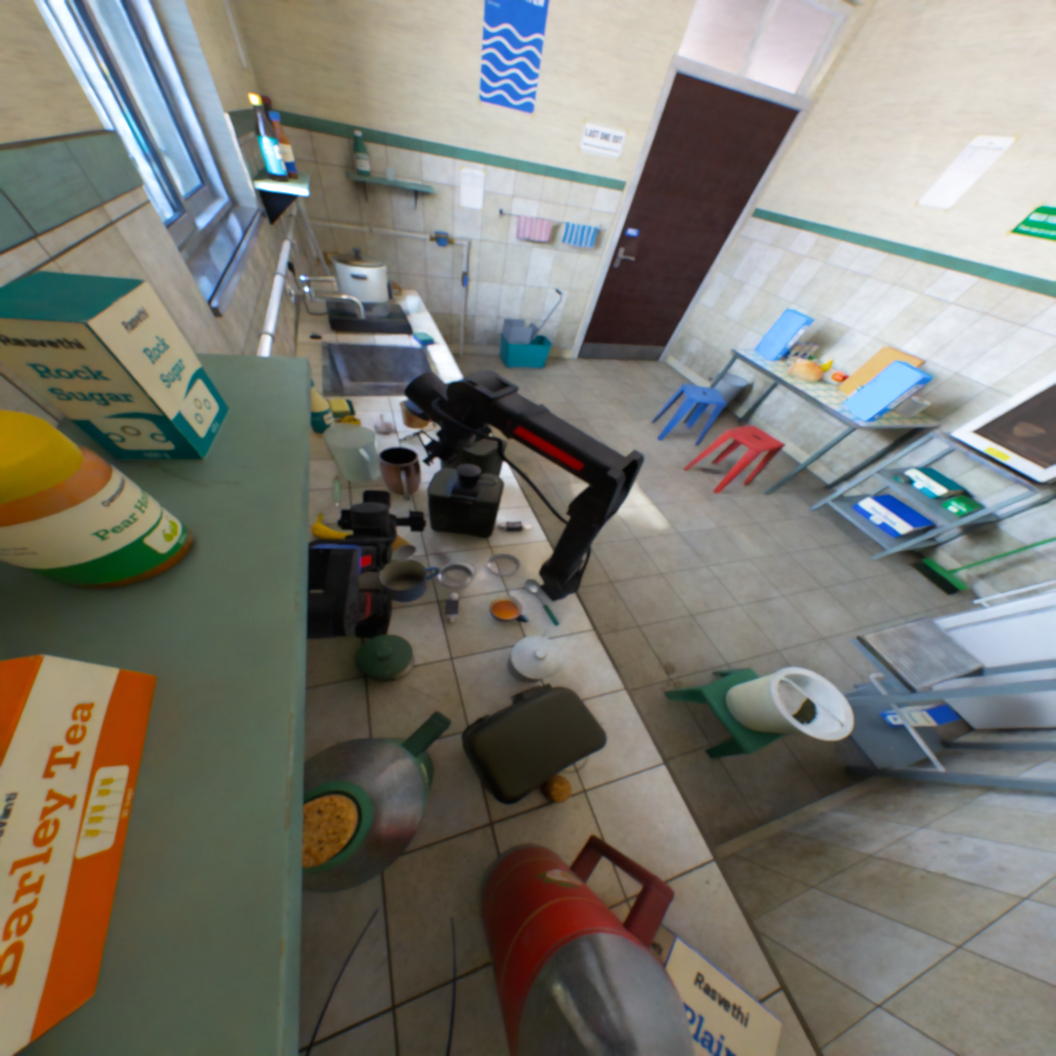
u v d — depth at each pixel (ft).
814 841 3.391
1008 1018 1.595
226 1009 0.423
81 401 0.810
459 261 9.111
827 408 6.904
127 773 0.532
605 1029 0.729
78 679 0.497
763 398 10.207
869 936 2.202
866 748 4.354
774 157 8.737
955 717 4.245
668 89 7.298
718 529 7.388
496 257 9.226
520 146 7.548
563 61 6.686
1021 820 2.903
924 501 6.642
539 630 2.447
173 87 3.390
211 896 0.480
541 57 6.582
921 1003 1.750
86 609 0.702
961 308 6.662
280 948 0.459
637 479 8.161
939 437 6.195
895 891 2.508
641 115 7.564
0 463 0.485
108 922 0.451
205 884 0.486
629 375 12.180
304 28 5.772
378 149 7.100
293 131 6.654
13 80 1.164
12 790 0.390
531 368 11.396
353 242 8.283
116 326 0.750
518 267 9.552
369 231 8.022
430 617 2.395
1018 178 5.868
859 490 8.651
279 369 1.415
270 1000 0.432
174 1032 0.408
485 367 10.952
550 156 7.794
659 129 7.826
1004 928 2.022
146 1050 0.398
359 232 8.151
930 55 6.464
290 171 4.574
